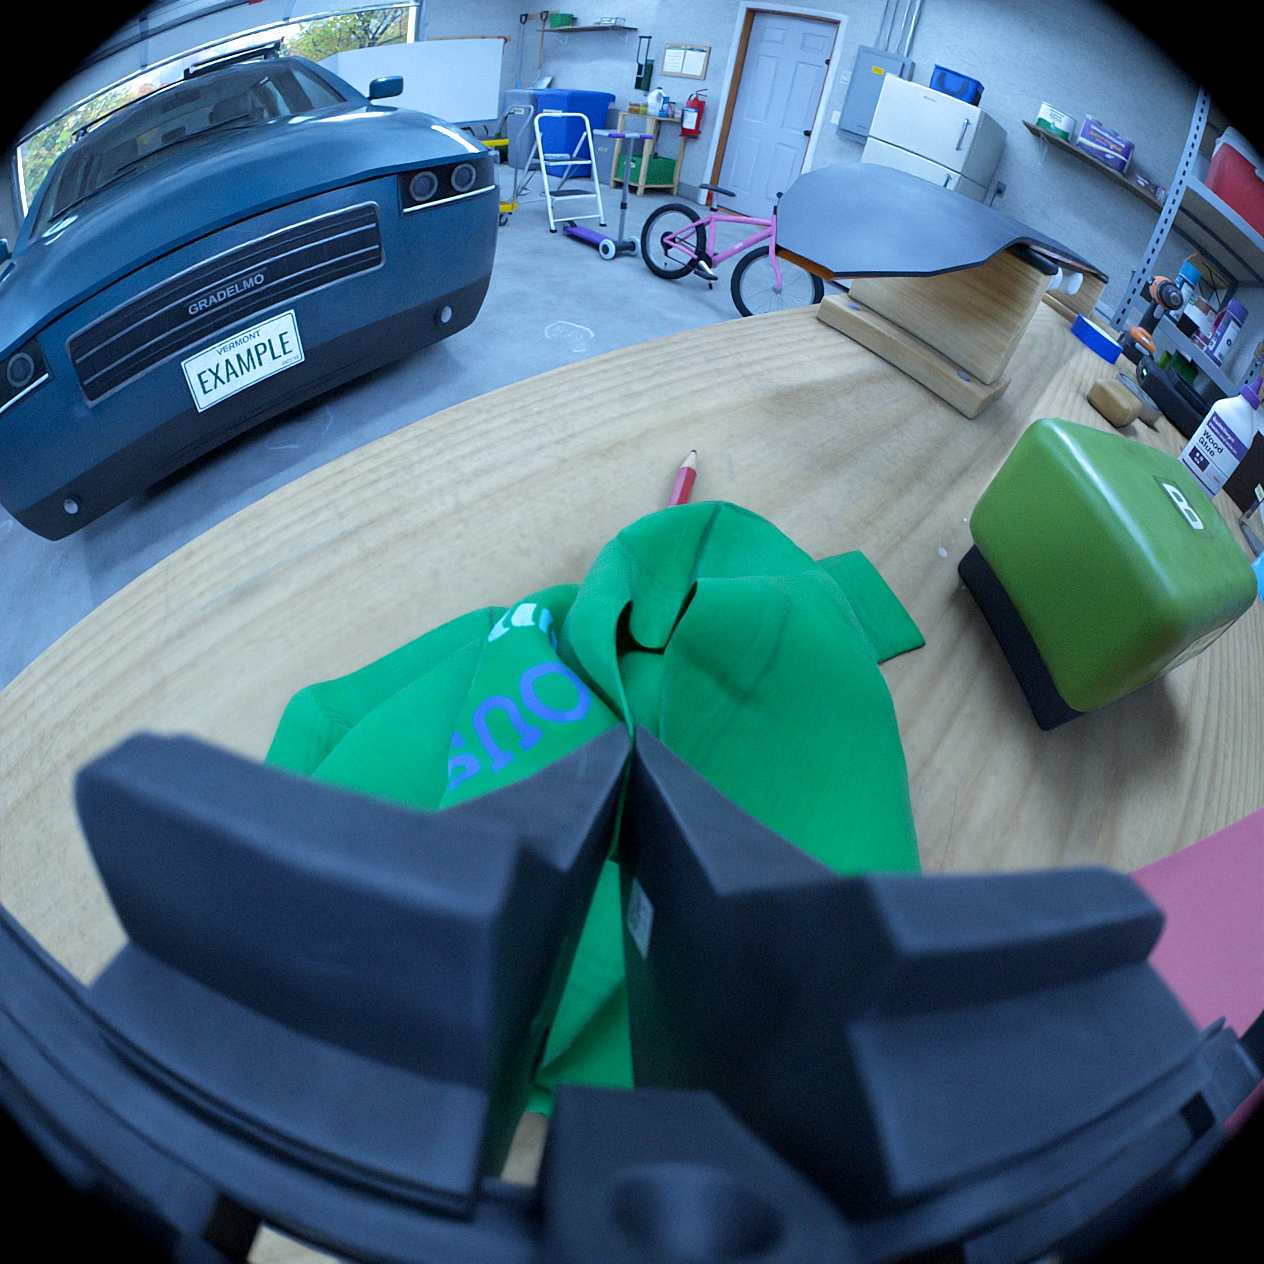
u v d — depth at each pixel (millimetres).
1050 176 1727
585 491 201
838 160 2726
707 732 121
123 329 701
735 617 119
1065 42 865
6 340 474
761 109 2860
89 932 86
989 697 173
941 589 199
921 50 1646
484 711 115
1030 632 156
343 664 151
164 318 766
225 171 776
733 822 61
